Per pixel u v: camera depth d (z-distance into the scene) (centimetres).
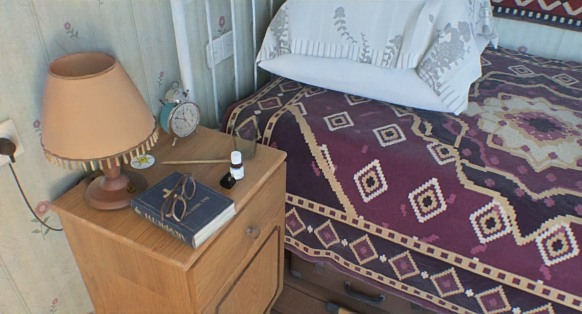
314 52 135.0
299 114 131.3
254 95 145.9
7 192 94.3
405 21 122.1
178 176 98.1
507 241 105.8
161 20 122.1
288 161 126.3
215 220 88.2
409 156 114.9
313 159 122.9
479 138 121.2
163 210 88.9
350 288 154.6
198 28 137.9
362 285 151.1
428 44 121.0
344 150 119.1
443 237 112.8
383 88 129.1
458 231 110.5
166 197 92.2
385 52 126.4
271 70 142.8
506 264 108.0
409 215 114.7
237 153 100.3
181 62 120.3
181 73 122.6
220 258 93.8
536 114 130.5
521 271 106.9
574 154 115.6
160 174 104.7
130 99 83.3
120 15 108.6
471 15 134.4
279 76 159.0
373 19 125.4
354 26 127.2
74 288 121.1
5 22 83.4
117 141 81.7
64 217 98.0
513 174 111.5
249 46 169.5
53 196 105.8
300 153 124.4
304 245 135.1
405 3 121.4
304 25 132.1
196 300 90.1
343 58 133.4
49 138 81.7
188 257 83.8
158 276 91.9
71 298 121.2
